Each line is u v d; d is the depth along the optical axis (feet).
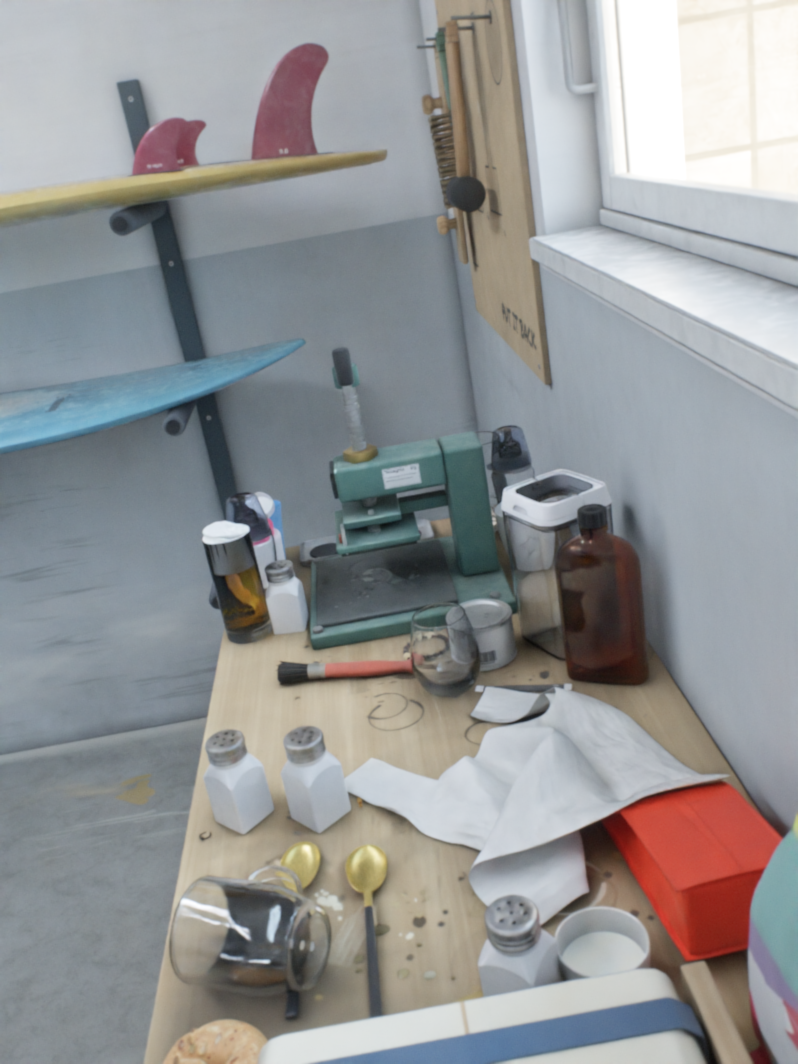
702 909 2.448
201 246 8.219
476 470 4.498
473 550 4.640
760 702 2.863
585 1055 2.047
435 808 3.250
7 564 9.109
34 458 8.767
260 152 7.046
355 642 4.423
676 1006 2.119
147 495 8.965
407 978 2.658
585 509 3.580
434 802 3.283
